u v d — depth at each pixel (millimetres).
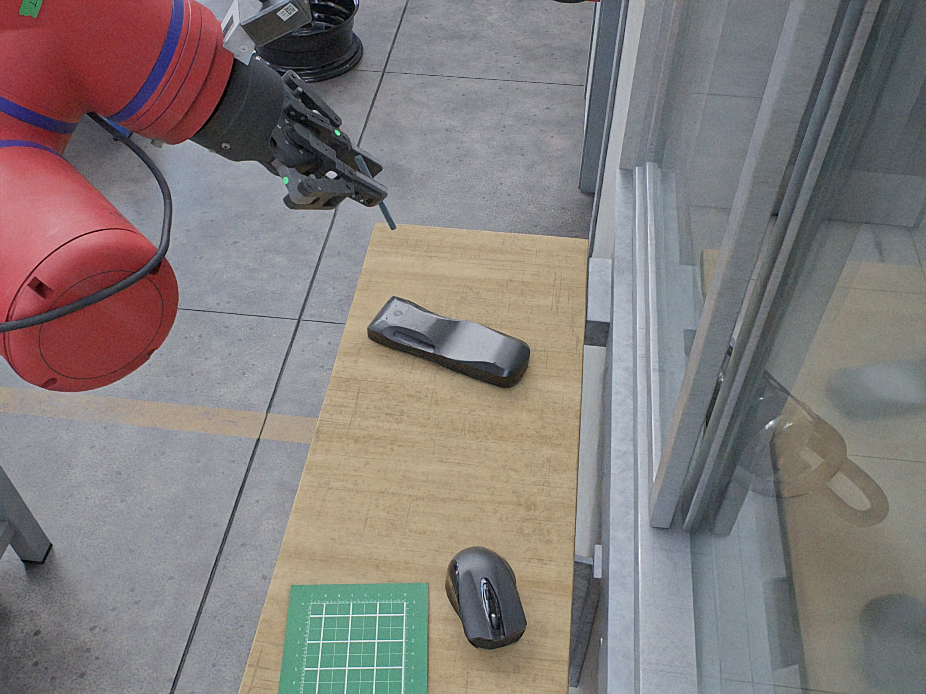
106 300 487
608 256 1350
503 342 1055
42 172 513
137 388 2336
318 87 3289
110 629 1897
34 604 1935
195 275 2621
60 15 536
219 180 2920
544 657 830
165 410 2287
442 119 3155
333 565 893
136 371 2375
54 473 2159
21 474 2157
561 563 894
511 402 1031
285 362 2408
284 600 868
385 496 947
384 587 874
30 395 2319
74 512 2087
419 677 815
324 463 975
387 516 930
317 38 3213
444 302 1139
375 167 772
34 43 536
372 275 1173
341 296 2565
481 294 1149
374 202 755
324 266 2648
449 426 1008
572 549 905
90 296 473
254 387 2339
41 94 553
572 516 931
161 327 525
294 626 847
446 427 1007
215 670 1839
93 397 2315
